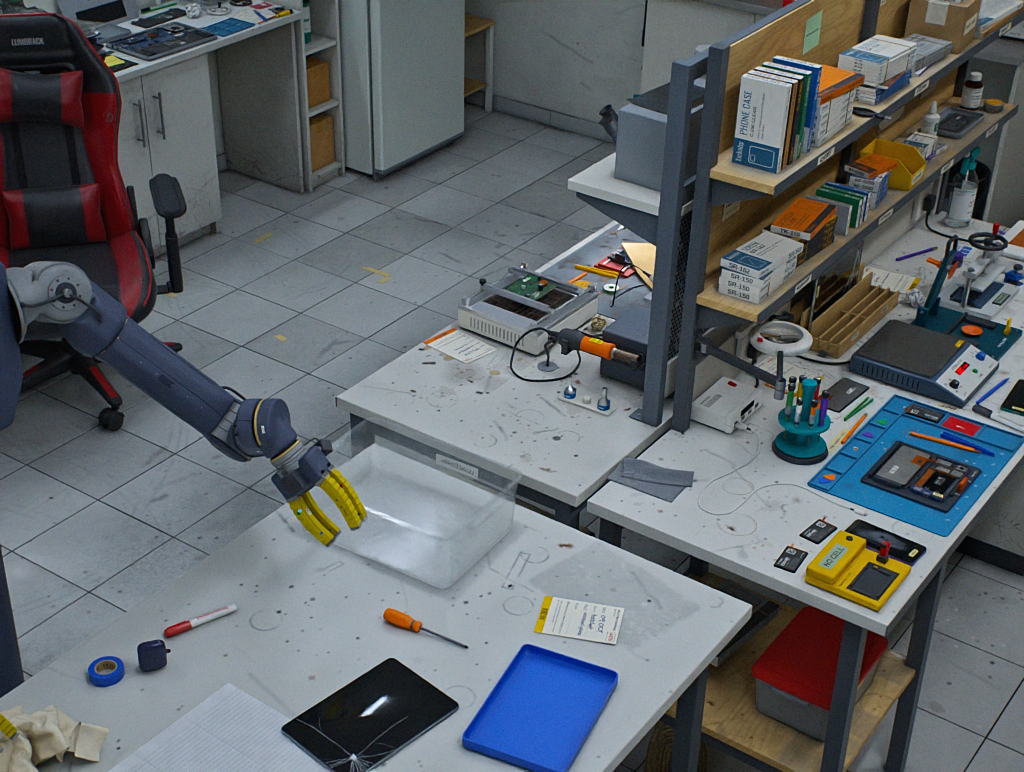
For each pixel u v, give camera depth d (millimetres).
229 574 2876
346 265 5755
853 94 3221
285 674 2646
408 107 6356
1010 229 4135
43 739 2427
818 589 2907
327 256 5815
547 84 6918
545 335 3623
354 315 5422
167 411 4856
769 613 3409
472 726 2530
